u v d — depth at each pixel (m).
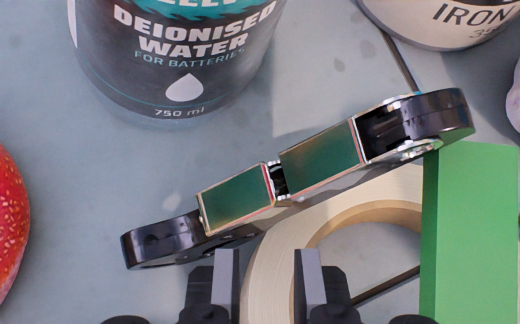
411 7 0.400
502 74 0.434
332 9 0.430
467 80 0.431
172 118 0.379
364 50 0.427
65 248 0.382
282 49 0.420
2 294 0.364
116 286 0.382
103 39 0.329
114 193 0.391
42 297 0.376
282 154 0.320
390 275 0.401
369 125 0.302
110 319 0.237
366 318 0.394
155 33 0.306
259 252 0.369
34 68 0.400
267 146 0.407
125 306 0.380
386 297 0.398
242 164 0.403
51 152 0.392
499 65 0.435
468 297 0.304
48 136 0.394
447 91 0.295
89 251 0.384
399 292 0.399
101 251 0.384
